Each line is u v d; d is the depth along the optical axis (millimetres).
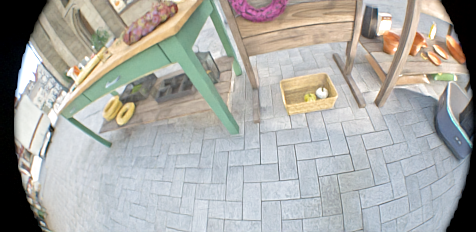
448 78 623
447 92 472
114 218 986
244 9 669
